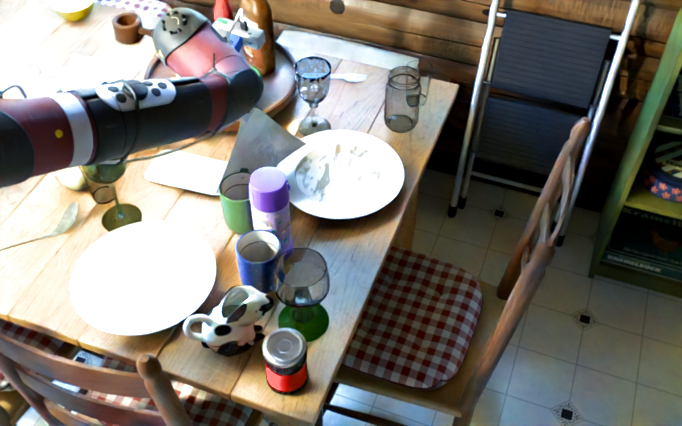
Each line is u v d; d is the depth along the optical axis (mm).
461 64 2353
